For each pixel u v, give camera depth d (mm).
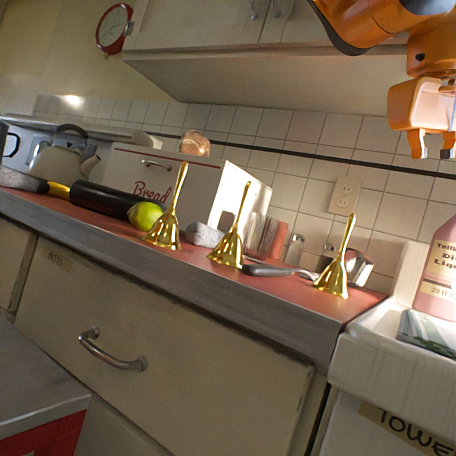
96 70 1591
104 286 465
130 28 1002
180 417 376
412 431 269
